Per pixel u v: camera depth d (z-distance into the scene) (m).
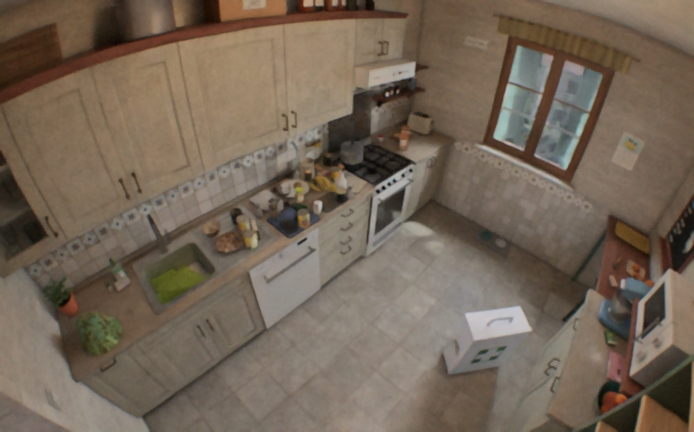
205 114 1.440
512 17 2.180
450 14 2.591
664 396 0.640
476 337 1.798
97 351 1.231
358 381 2.121
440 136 3.307
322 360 2.244
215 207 2.137
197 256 1.984
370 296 2.736
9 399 0.552
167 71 1.179
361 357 2.276
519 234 3.190
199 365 1.899
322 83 1.916
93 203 1.175
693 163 1.593
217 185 2.065
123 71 1.029
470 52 2.662
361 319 2.547
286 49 1.588
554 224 2.829
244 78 1.496
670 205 1.848
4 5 0.556
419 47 3.010
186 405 1.860
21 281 1.088
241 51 1.402
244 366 2.158
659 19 0.751
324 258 2.480
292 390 2.043
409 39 2.851
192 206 1.981
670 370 0.682
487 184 3.224
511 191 3.046
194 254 1.972
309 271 2.380
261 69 1.543
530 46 2.255
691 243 1.275
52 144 0.923
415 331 2.463
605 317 1.459
